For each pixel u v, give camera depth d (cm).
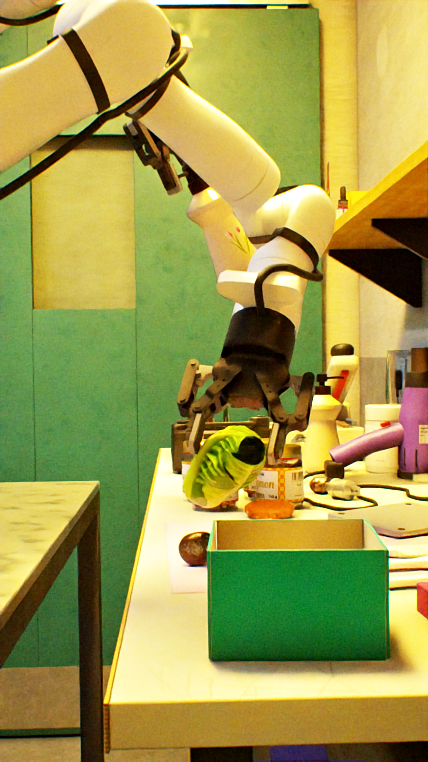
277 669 64.6
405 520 115.2
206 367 102.5
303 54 279.0
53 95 88.0
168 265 279.2
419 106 212.4
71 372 279.1
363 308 280.4
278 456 95.4
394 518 116.2
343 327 287.7
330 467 157.7
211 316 280.1
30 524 126.9
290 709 59.3
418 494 143.4
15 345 278.3
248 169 104.8
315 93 279.4
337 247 206.1
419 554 97.8
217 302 280.1
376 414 168.6
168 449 217.6
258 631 66.1
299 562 65.8
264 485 130.4
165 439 280.6
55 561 117.0
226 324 280.3
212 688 61.1
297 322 104.4
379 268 210.5
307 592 65.9
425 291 209.4
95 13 88.5
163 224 278.9
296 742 59.3
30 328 278.3
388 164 244.4
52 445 279.5
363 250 210.3
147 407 280.2
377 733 59.5
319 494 144.8
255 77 278.7
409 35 220.5
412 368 159.2
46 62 87.2
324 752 203.4
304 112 279.5
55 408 279.2
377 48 255.8
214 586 66.1
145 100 100.9
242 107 278.8
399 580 85.8
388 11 242.0
